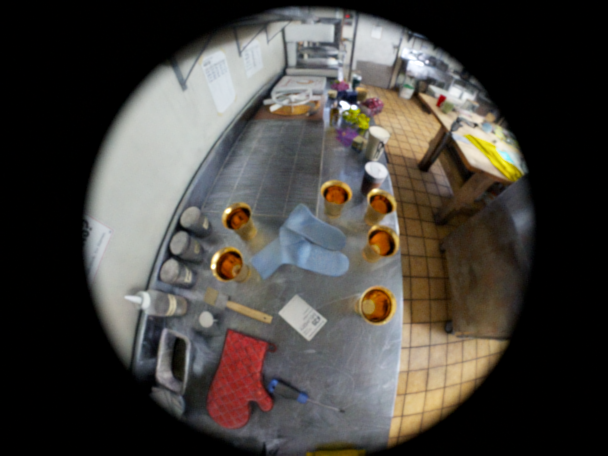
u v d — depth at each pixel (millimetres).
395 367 360
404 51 2319
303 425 296
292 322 424
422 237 1491
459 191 1183
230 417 279
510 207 620
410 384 940
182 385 280
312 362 378
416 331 1128
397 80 2959
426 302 1226
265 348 378
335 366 372
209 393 307
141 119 278
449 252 1190
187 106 422
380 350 385
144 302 281
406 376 974
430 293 1256
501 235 684
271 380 354
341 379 355
